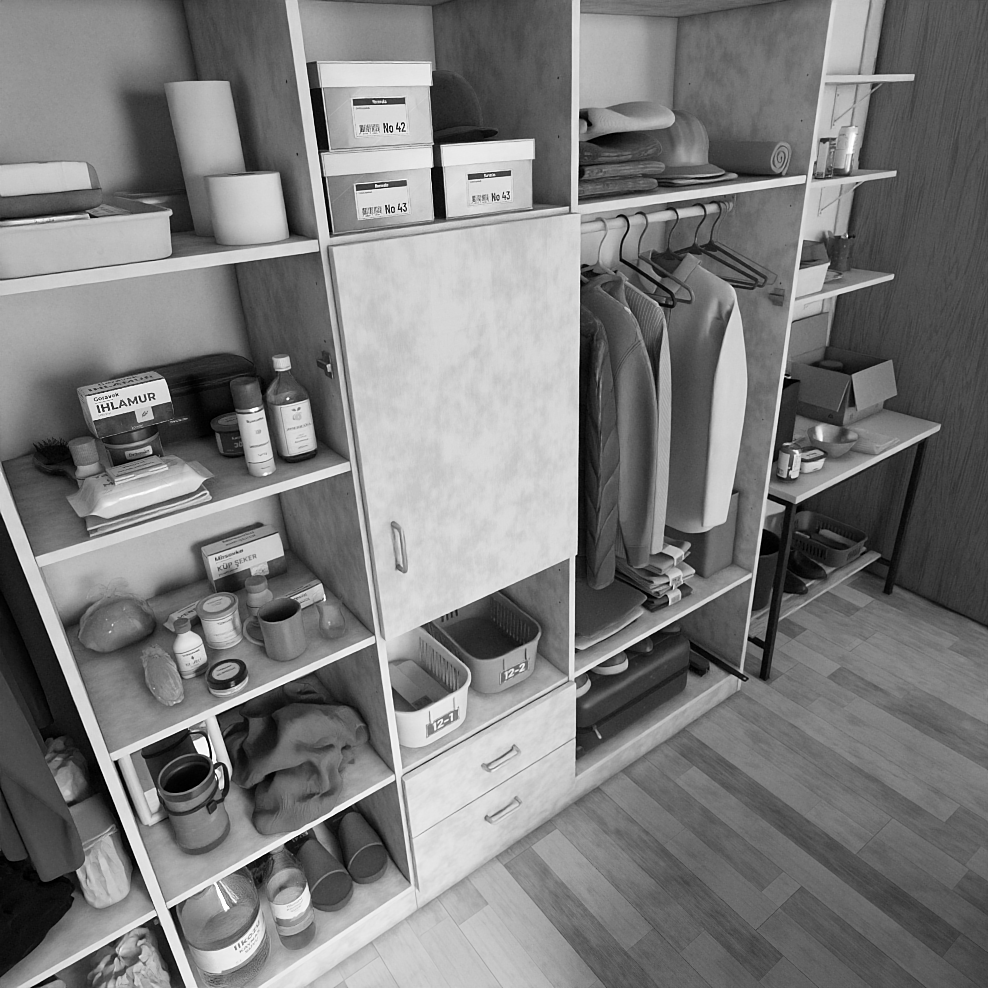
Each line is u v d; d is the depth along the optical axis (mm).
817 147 2540
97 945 1356
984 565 2747
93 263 987
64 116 1265
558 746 1983
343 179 1168
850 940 1784
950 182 2475
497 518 1556
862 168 2699
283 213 1154
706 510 2014
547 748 1955
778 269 1951
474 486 1487
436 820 1781
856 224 2776
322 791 1588
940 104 2434
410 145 1211
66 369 1398
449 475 1439
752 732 2387
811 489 2278
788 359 2811
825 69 1716
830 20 1669
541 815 2092
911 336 2727
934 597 2946
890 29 2492
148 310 1447
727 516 2271
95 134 1300
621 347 1665
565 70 1325
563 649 1919
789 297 1949
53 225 938
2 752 1095
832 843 2019
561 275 1434
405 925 1862
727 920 1840
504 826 1961
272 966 1681
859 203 2745
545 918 1863
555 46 1327
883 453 2490
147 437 1219
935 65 2414
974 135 2380
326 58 1483
